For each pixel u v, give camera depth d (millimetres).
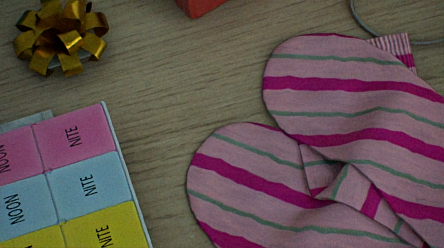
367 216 612
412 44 671
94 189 594
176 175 643
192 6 675
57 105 667
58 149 605
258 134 649
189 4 673
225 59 675
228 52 677
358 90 655
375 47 669
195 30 685
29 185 596
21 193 595
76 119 613
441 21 680
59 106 666
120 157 602
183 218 631
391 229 614
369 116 640
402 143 629
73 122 612
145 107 663
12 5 699
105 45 671
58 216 588
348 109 649
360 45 669
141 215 587
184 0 673
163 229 629
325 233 610
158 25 688
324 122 646
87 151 604
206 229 625
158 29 687
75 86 672
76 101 667
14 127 657
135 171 645
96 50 667
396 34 671
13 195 594
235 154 643
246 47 678
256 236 620
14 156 604
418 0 687
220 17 689
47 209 590
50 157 603
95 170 598
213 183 635
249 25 685
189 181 637
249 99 662
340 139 638
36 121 658
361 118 642
